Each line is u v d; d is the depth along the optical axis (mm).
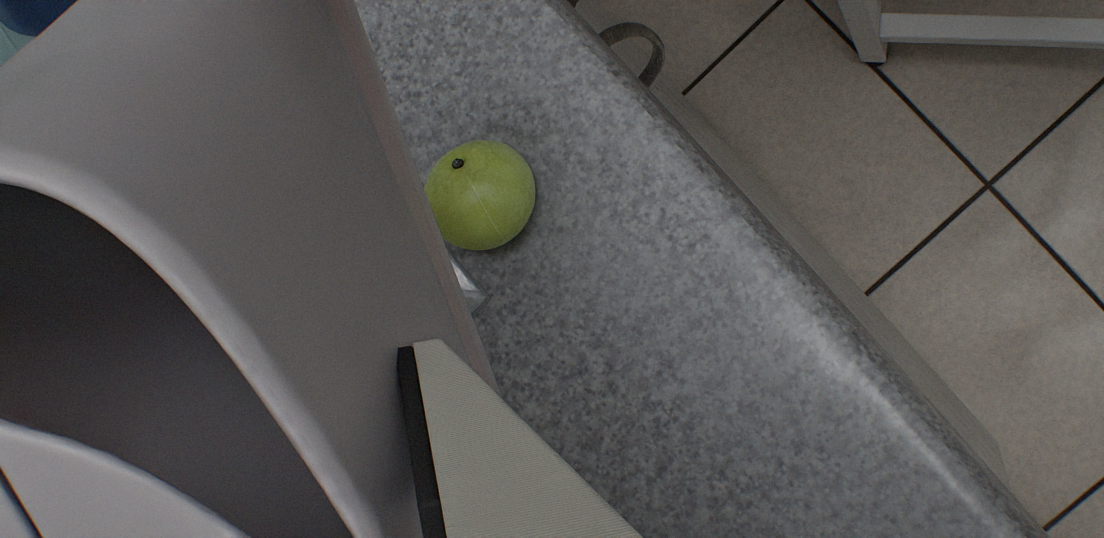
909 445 331
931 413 337
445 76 385
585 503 91
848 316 351
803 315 343
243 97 122
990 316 1168
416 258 158
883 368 339
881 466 333
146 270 175
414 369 121
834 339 341
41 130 89
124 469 93
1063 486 1136
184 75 115
